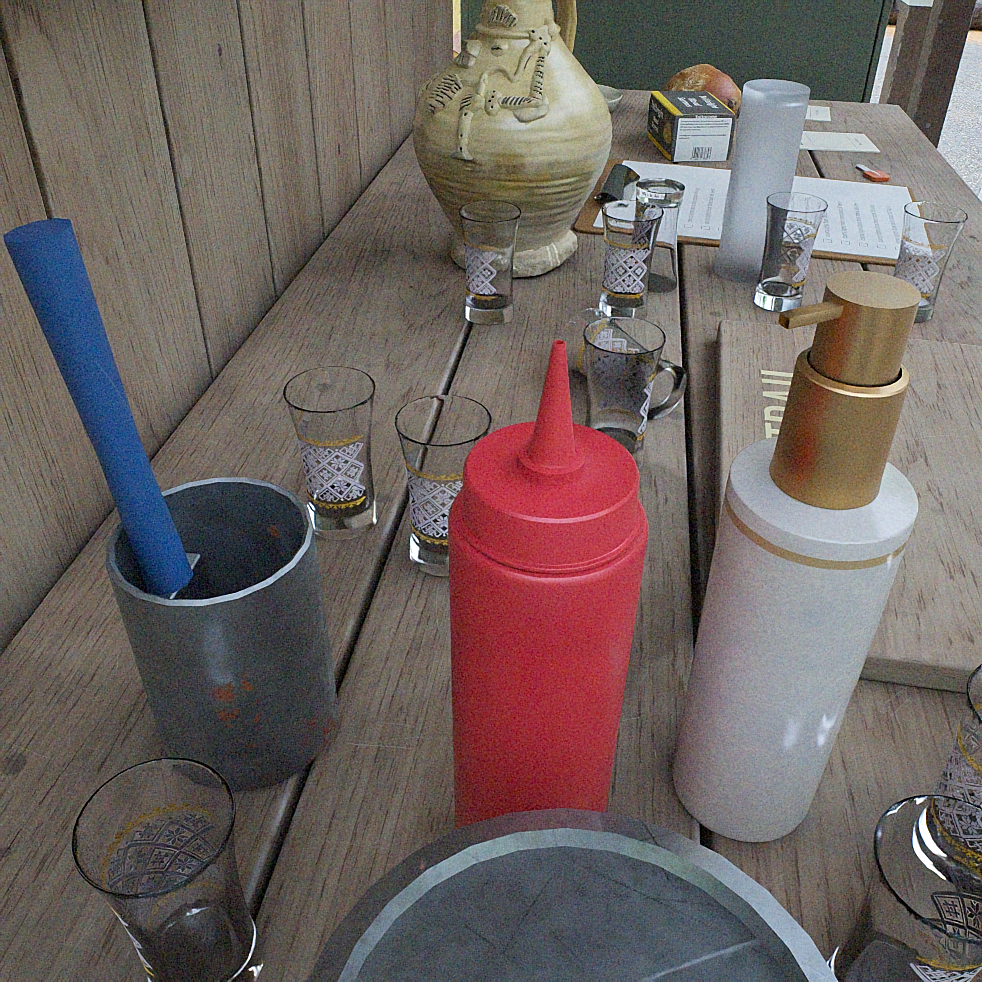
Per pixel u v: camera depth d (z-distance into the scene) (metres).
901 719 0.387
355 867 0.330
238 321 0.678
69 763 0.365
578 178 0.697
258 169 0.693
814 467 0.256
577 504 0.223
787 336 0.635
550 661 0.240
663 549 0.476
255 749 0.341
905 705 0.393
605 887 0.200
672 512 0.502
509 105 0.657
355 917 0.191
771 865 0.332
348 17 0.862
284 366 0.630
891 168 1.013
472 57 0.674
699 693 0.319
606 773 0.289
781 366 0.599
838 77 1.370
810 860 0.334
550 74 0.668
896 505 0.265
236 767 0.345
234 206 0.651
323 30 0.797
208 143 0.600
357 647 0.419
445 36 1.305
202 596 0.353
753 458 0.284
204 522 0.359
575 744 0.264
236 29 0.623
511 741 0.262
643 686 0.401
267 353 0.645
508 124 0.660
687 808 0.348
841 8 1.316
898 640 0.399
